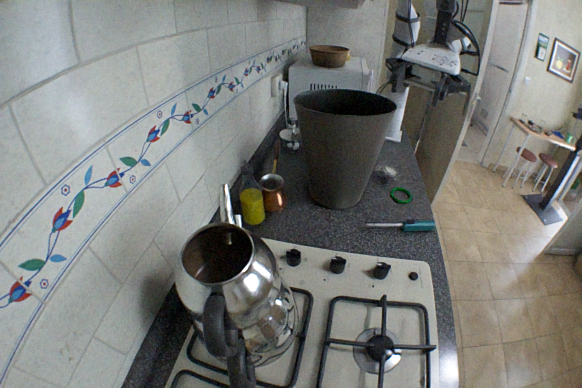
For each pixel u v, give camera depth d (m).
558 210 1.877
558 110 1.796
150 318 0.357
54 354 0.143
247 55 0.645
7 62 0.093
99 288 0.246
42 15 0.112
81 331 0.199
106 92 0.237
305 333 0.398
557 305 1.039
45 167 0.166
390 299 0.466
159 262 0.392
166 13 0.300
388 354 0.351
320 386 0.317
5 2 0.063
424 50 0.353
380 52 1.353
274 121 1.032
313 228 0.640
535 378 0.696
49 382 0.118
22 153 0.134
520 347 0.902
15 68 0.104
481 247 1.598
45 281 0.159
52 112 0.164
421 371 0.333
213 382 0.309
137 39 0.262
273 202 0.670
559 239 1.303
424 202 0.724
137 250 0.333
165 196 0.401
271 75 0.889
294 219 0.665
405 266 0.533
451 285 1.366
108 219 0.270
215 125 0.550
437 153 1.909
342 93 0.667
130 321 0.303
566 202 1.982
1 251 0.106
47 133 0.163
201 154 0.509
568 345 0.757
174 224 0.437
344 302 0.466
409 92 2.273
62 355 0.155
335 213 0.686
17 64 0.105
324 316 0.441
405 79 0.357
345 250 0.584
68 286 0.193
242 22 0.567
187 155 0.456
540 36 1.442
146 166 0.342
